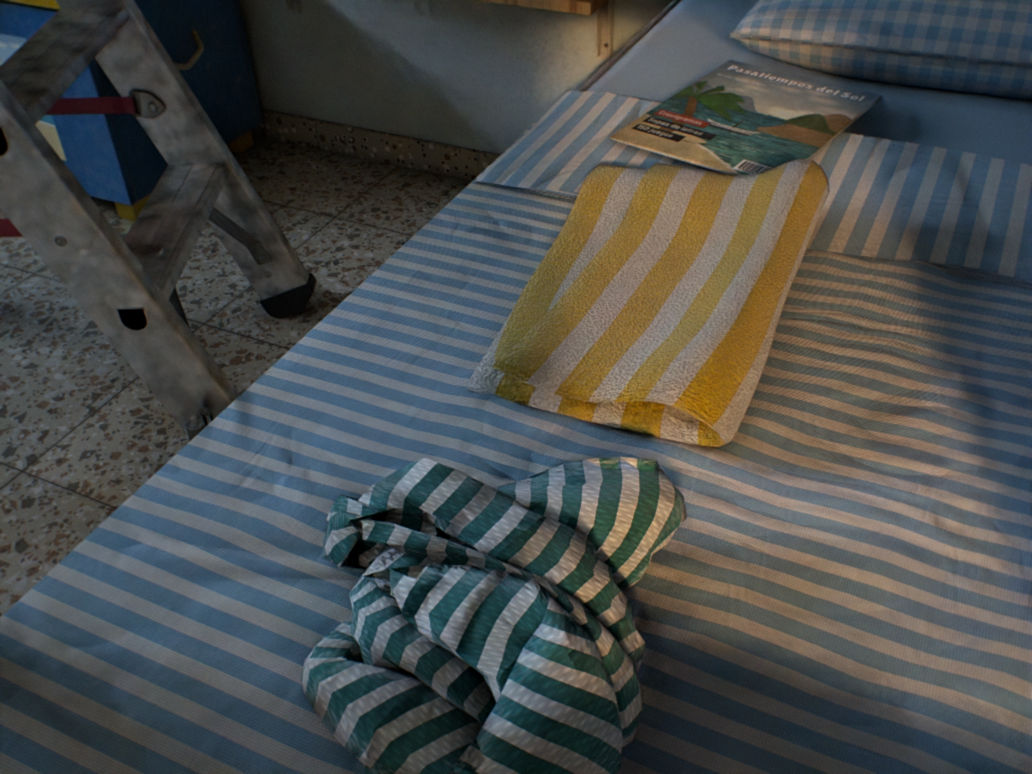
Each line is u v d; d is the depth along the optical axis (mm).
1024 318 797
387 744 492
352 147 2189
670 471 671
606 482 615
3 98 1081
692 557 616
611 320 770
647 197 903
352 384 756
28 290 1817
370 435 710
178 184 1495
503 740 465
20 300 1791
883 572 600
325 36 2061
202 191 1475
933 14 1119
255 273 1671
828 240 889
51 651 575
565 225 895
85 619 592
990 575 600
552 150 1039
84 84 1808
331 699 510
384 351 788
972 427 700
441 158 2099
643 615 582
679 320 760
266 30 2119
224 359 1639
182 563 621
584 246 866
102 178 1939
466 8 1882
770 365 764
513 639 511
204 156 1539
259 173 2156
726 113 1084
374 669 520
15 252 1923
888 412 715
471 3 1872
